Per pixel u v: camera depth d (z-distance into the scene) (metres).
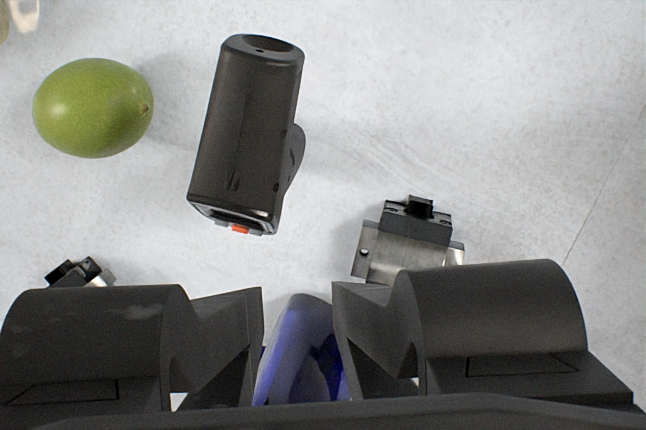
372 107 0.460
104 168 0.494
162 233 0.502
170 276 0.510
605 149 0.448
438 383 0.082
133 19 0.463
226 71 0.306
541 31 0.435
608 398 0.077
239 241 0.497
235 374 0.141
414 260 0.458
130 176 0.493
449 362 0.087
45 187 0.503
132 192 0.496
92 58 0.440
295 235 0.490
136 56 0.470
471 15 0.437
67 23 0.469
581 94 0.442
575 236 0.465
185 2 0.456
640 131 0.443
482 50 0.442
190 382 0.102
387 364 0.111
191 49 0.464
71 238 0.512
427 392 0.089
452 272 0.095
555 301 0.091
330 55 0.454
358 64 0.454
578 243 0.466
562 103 0.445
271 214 0.330
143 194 0.496
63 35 0.472
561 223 0.465
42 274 0.522
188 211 0.495
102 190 0.499
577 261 0.470
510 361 0.087
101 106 0.419
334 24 0.449
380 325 0.114
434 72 0.449
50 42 0.474
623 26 0.429
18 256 0.521
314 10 0.448
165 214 0.498
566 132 0.450
